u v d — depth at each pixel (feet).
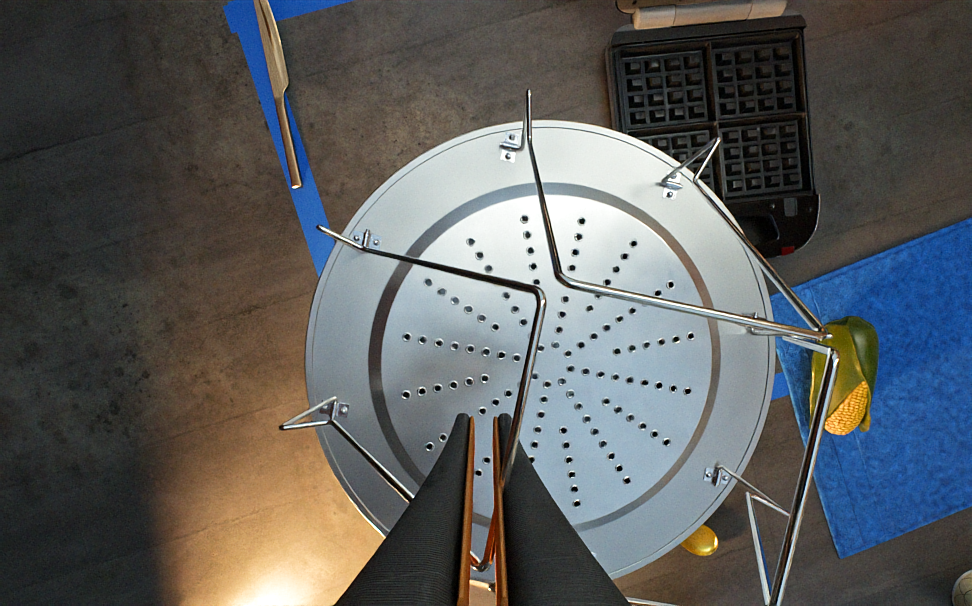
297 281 1.599
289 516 1.643
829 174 1.685
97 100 1.529
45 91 1.519
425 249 0.575
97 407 1.585
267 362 1.609
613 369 0.605
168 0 1.524
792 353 1.701
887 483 1.752
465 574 0.194
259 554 1.645
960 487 1.770
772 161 1.565
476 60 1.591
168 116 1.545
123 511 1.609
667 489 0.632
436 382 0.586
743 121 1.554
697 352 0.613
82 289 1.560
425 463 0.592
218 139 1.558
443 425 0.591
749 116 1.569
